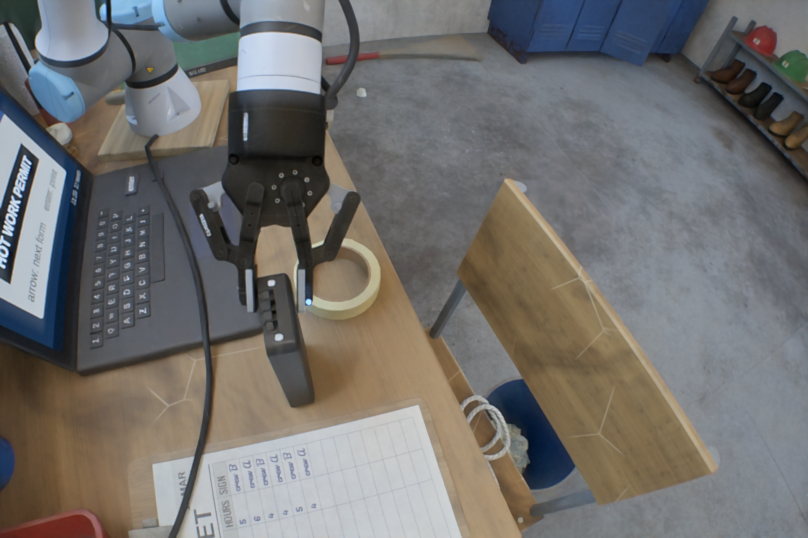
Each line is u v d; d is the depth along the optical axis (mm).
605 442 471
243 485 393
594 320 443
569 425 523
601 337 440
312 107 284
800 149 2175
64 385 422
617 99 2225
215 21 289
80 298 459
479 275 614
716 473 1171
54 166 470
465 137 1853
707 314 1494
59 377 426
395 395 461
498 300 590
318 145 300
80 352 426
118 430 407
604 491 490
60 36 366
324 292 518
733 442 1229
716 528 1079
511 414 1153
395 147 1771
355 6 2033
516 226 514
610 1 2007
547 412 558
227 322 465
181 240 515
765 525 1082
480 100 2025
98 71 434
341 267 538
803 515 1098
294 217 316
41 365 429
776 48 2115
